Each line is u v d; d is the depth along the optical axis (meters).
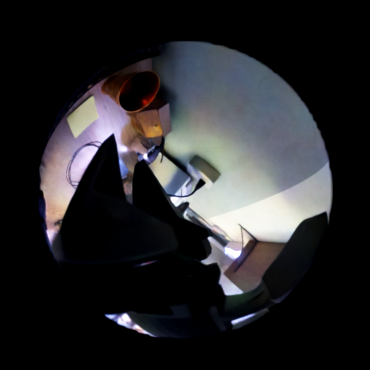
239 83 0.152
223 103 0.222
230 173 0.419
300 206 0.245
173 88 0.267
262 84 0.118
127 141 0.393
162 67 0.205
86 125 0.202
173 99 0.307
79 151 0.222
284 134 0.168
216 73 0.160
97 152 0.065
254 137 0.238
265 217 0.447
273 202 0.345
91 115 0.195
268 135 0.204
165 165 0.606
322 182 0.127
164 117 0.289
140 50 0.103
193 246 0.085
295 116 0.114
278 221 0.388
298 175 0.200
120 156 0.415
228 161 0.377
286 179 0.242
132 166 0.522
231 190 0.502
